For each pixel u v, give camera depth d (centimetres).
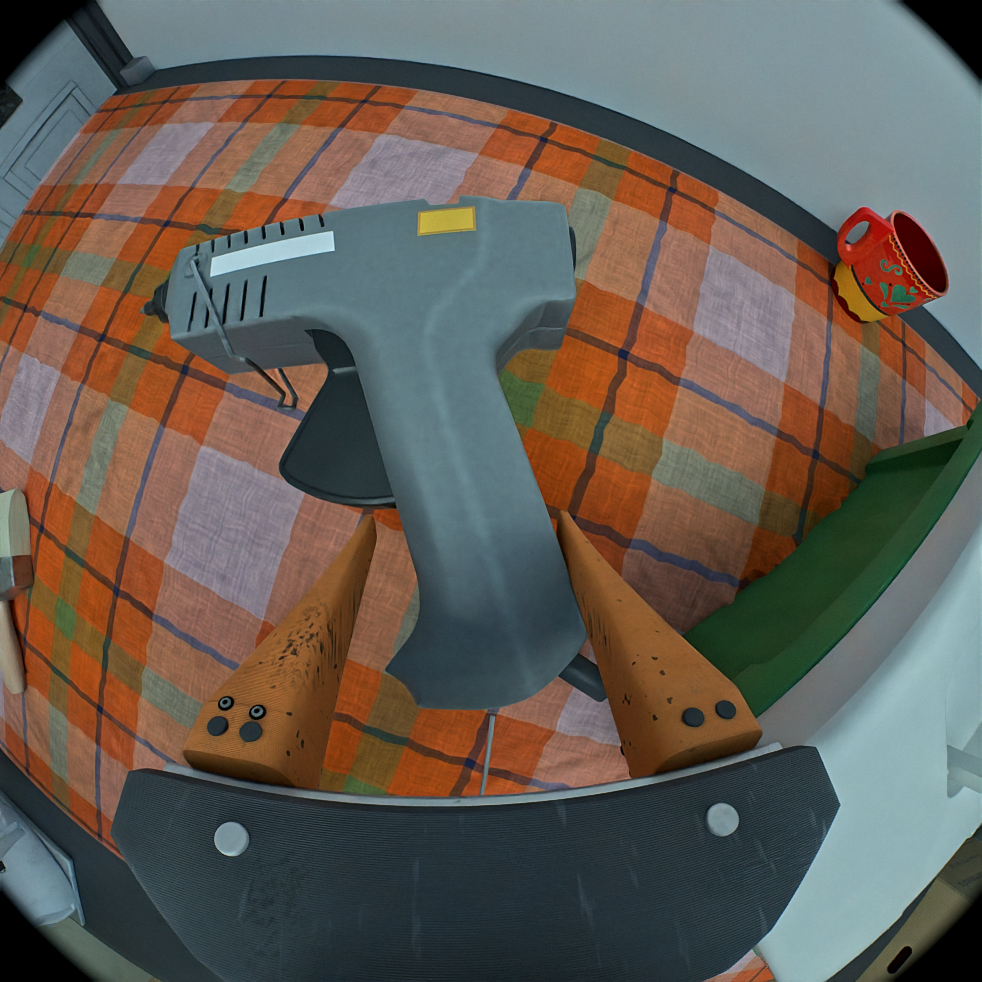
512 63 31.0
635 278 31.5
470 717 28.2
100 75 39.7
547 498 29.7
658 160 33.0
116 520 27.8
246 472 28.8
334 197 30.9
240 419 29.0
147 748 26.2
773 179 32.6
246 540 28.4
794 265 32.9
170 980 21.9
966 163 15.6
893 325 33.4
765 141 28.7
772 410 31.3
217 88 31.8
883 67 13.9
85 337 28.7
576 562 12.8
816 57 17.1
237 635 27.8
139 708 26.5
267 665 7.7
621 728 8.4
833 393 31.9
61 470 27.6
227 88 31.8
